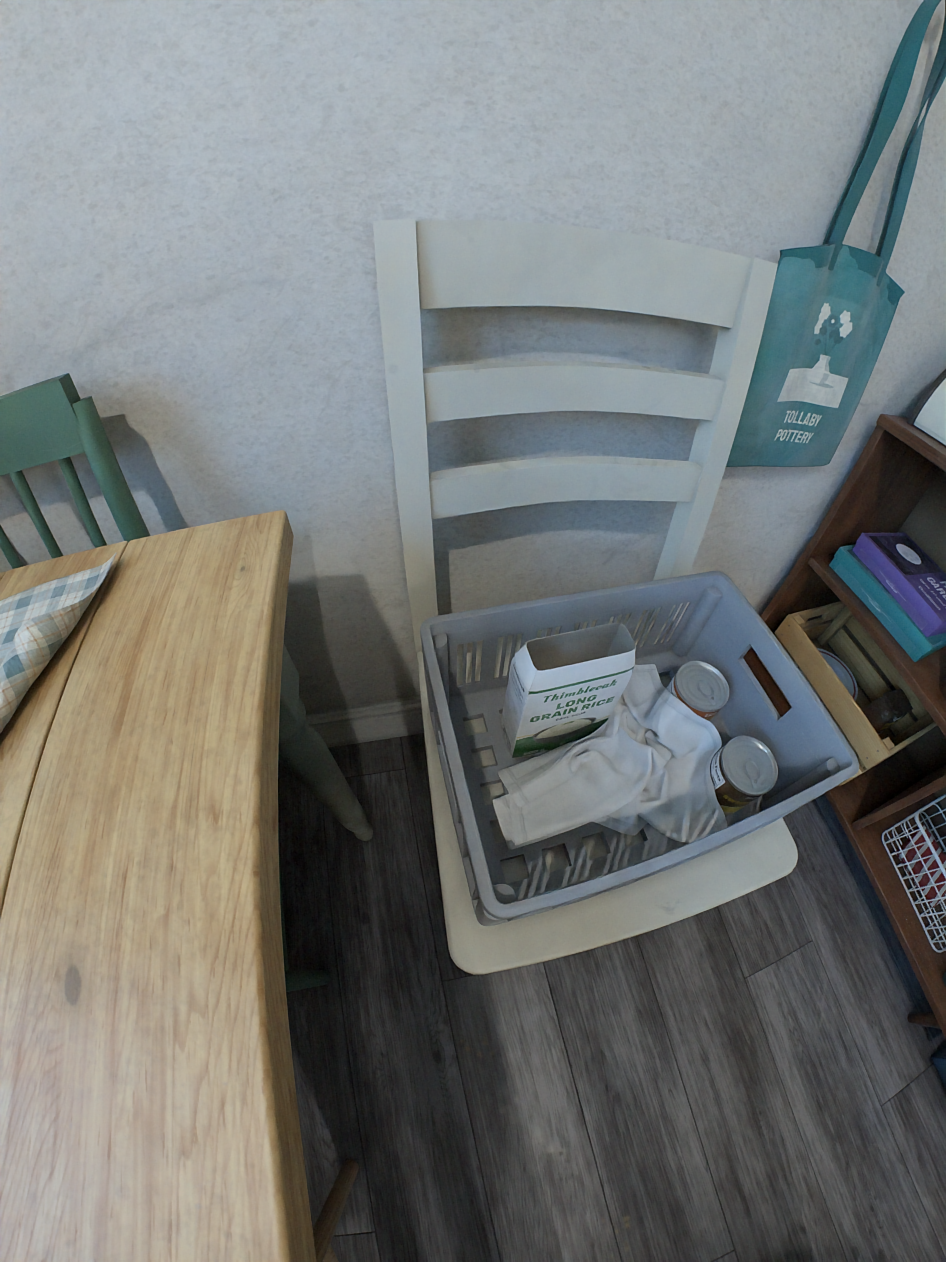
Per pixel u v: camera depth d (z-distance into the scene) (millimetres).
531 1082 536
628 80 233
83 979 127
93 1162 81
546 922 379
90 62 156
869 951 602
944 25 154
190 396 392
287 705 390
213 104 206
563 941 366
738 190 309
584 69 226
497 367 379
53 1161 77
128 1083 103
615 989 638
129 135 203
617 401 424
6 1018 108
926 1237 256
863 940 620
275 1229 77
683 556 565
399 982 660
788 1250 295
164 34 159
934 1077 412
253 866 171
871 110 231
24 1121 84
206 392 395
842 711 728
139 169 225
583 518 640
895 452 574
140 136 207
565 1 184
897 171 260
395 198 299
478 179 296
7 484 386
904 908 554
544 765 461
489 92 238
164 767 200
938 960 476
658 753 457
